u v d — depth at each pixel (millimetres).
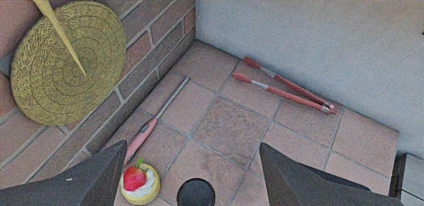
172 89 665
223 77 697
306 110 658
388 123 645
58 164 467
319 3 508
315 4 513
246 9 606
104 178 103
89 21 366
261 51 681
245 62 725
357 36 518
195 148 584
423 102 554
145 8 491
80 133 486
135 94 605
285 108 657
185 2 618
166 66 681
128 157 548
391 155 606
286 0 539
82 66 394
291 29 585
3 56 296
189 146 586
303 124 635
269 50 665
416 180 640
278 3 553
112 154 117
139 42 523
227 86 682
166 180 543
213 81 687
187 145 587
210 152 582
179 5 599
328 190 94
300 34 583
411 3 431
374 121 653
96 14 372
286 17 569
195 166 562
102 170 102
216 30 707
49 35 318
